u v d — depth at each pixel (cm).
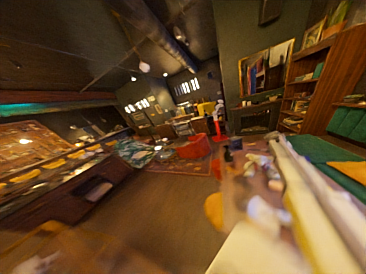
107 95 465.9
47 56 184.6
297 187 25.6
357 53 92.6
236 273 23.2
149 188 181.9
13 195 134.1
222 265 24.9
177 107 608.1
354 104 99.9
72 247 62.9
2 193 135.5
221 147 134.5
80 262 54.4
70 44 174.2
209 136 336.2
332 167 90.6
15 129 371.1
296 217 22.2
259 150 106.8
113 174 205.3
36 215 119.9
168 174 204.9
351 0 89.2
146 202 154.7
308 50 118.2
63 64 216.0
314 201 22.0
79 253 58.6
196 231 103.2
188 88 537.7
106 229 131.9
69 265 54.5
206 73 469.2
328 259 15.2
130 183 212.0
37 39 150.3
